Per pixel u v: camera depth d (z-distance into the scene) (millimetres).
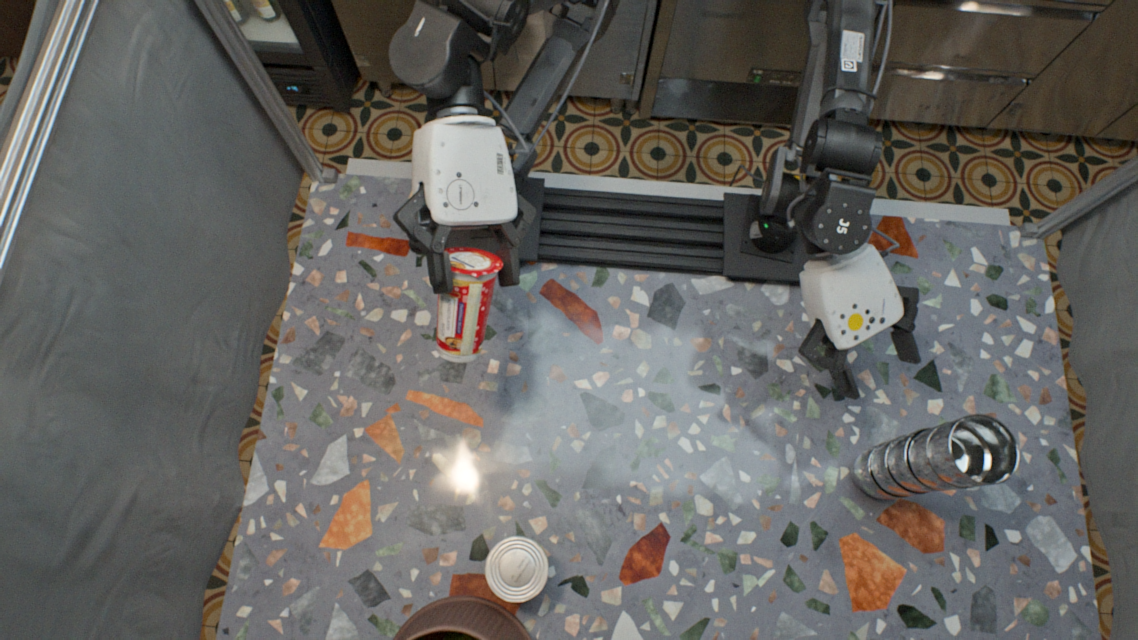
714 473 978
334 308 1052
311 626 912
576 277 1070
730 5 1618
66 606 644
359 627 912
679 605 923
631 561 941
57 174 585
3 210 492
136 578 750
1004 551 947
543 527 954
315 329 1041
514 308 1054
